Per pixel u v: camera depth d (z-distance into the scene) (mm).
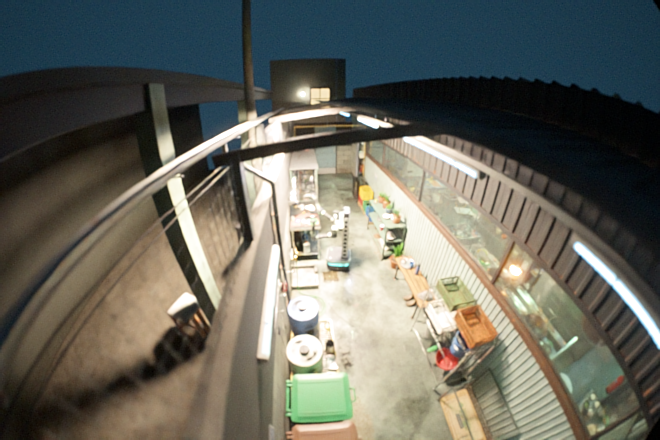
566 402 663
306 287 3974
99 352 2222
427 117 839
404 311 3462
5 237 1162
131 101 1291
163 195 1948
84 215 3322
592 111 722
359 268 4474
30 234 1778
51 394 1036
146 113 1548
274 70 8431
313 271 4385
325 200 7300
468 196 2476
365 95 6498
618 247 615
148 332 2868
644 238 97
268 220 2104
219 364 761
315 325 2692
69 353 1913
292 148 1292
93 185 3614
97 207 3762
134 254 4709
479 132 547
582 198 236
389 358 2734
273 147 1279
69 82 566
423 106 1884
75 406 1179
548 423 727
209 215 6549
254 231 1597
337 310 3569
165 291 3757
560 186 288
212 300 2720
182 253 2302
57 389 1199
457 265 2712
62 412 927
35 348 1276
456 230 4138
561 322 2244
